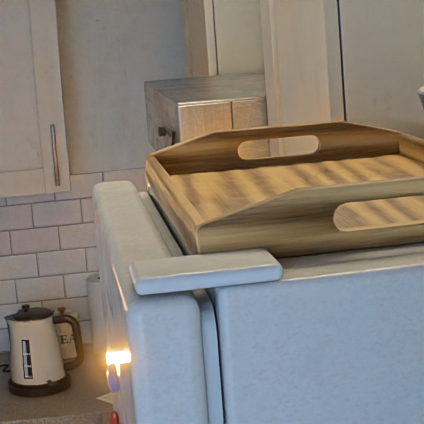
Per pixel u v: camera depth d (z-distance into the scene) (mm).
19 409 2874
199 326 747
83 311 3403
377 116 1338
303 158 1223
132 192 1178
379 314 761
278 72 1642
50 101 2954
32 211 3326
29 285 3362
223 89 1907
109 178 3344
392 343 766
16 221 3322
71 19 3248
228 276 739
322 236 813
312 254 815
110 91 3303
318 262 791
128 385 811
